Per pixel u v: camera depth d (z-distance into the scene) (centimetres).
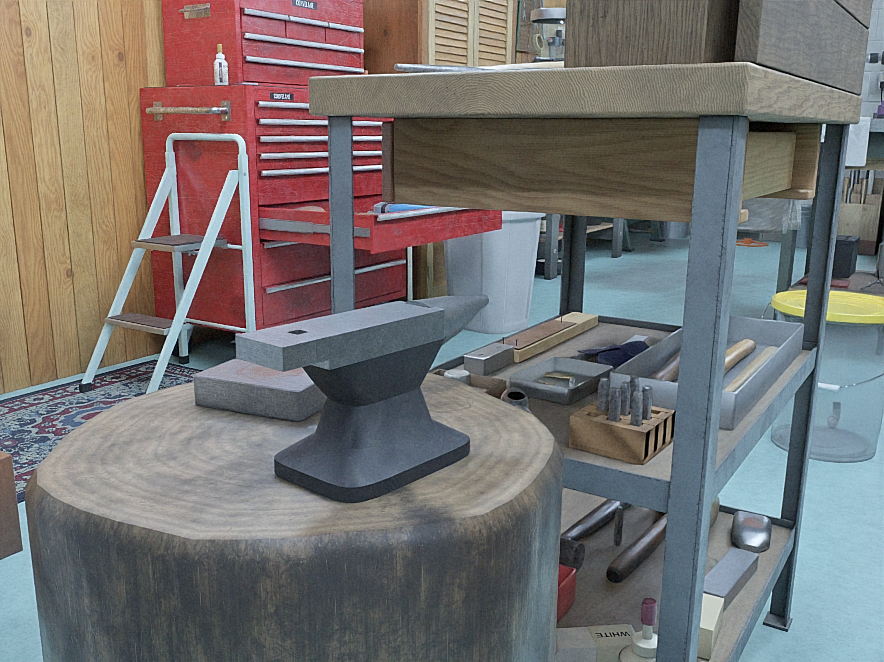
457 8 345.9
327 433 53.2
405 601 47.4
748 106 66.1
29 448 212.2
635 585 119.5
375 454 52.0
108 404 246.5
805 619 141.8
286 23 282.5
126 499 50.2
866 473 203.1
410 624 47.8
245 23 267.4
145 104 279.8
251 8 268.8
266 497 50.7
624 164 84.8
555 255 464.9
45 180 259.3
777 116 76.2
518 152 90.9
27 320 260.6
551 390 103.6
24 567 156.2
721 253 70.8
